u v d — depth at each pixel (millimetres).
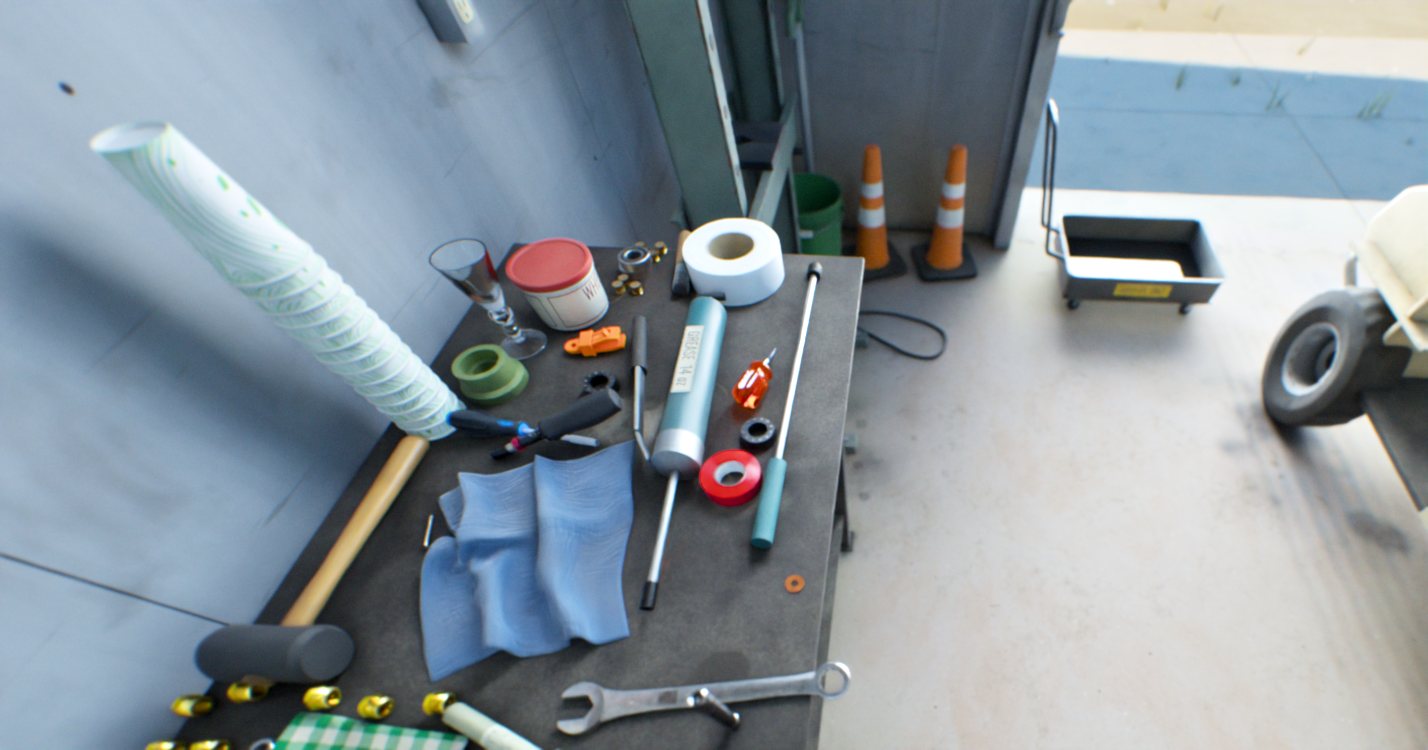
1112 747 1353
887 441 1855
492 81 871
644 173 1391
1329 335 1756
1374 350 1528
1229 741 1360
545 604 575
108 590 474
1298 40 3638
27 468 425
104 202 458
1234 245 2440
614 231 1264
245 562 574
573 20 1067
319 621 568
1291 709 1401
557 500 626
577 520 612
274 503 598
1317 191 2675
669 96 948
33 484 429
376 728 506
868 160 1978
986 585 1579
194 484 528
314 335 546
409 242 742
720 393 737
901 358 2064
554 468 664
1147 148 2891
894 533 1669
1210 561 1621
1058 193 2662
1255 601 1555
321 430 643
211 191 446
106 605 473
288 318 527
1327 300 1663
